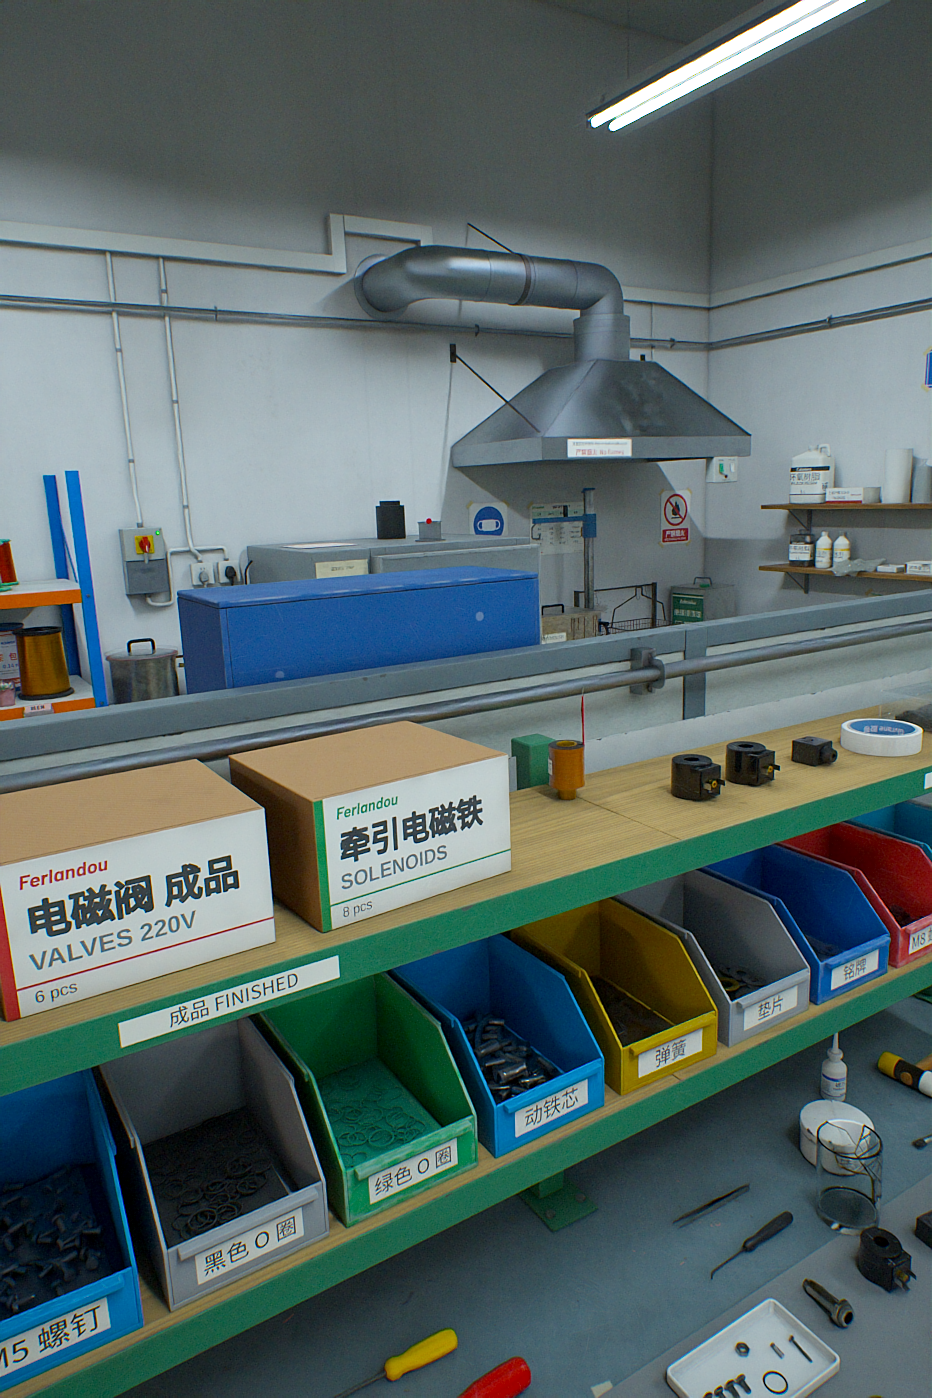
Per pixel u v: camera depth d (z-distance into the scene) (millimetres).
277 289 3785
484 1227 1165
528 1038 1019
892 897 1293
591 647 1196
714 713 1341
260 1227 735
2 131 3208
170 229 3538
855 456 4388
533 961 987
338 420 4014
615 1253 1119
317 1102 799
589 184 4478
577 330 4168
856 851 1331
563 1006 952
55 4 3227
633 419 4009
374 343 4042
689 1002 1019
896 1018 1580
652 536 5062
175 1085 889
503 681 1136
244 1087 927
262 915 714
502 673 1129
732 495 5051
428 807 777
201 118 3530
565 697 1140
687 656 1288
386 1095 934
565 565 4786
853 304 4285
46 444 3439
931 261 3953
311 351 3902
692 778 1005
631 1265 1101
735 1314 1030
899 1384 945
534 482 4600
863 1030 1549
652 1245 1129
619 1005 1057
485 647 1182
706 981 1022
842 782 1054
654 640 1252
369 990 987
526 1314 1041
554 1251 1125
